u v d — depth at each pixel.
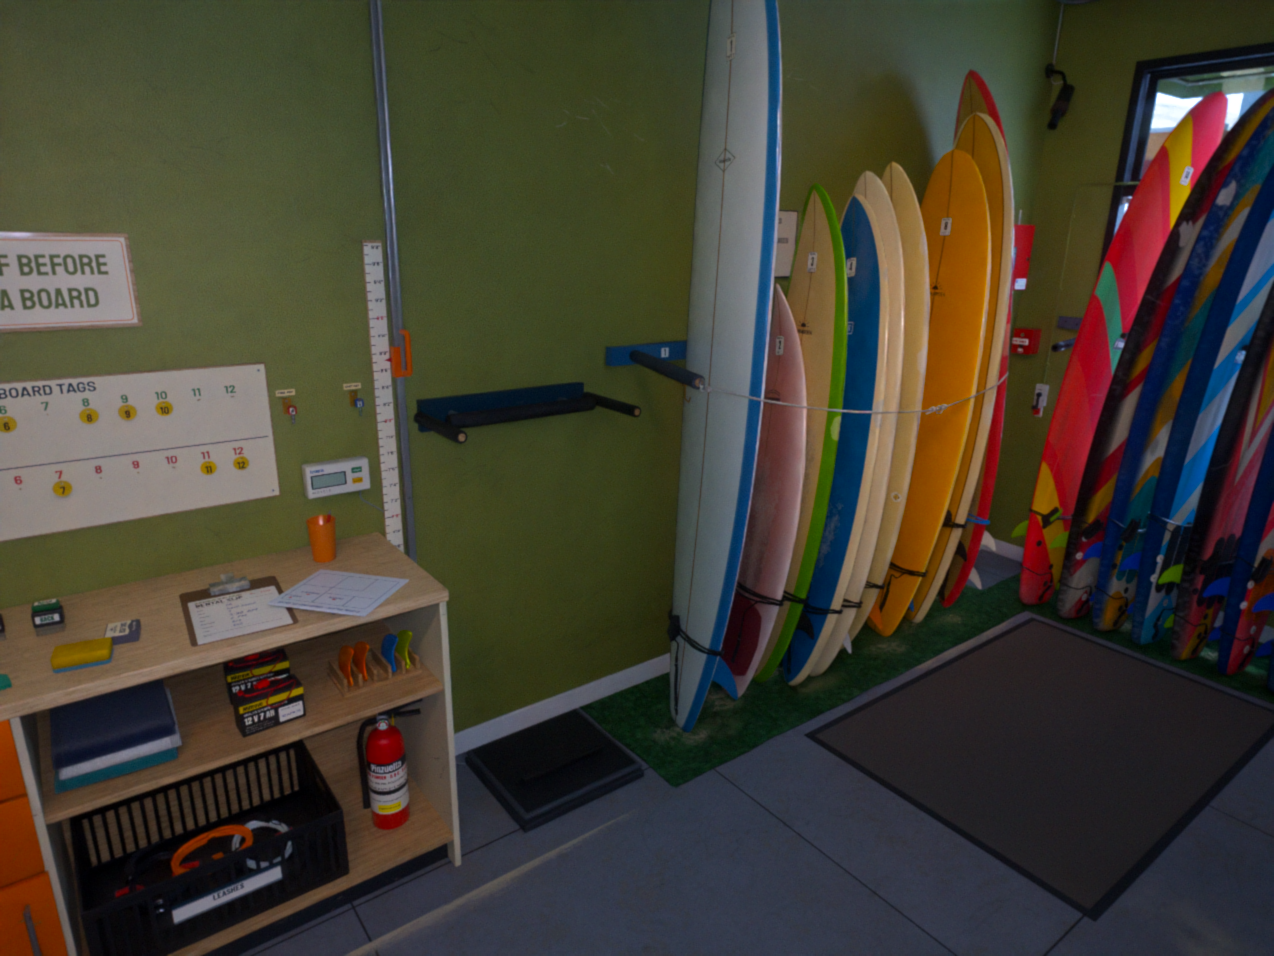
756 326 2.470
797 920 2.205
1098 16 3.909
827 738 2.998
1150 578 3.558
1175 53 3.685
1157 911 2.255
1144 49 3.779
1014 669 3.501
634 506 3.108
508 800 2.579
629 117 2.673
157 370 2.018
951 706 3.217
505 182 2.466
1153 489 3.641
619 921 2.192
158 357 2.024
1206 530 3.343
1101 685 3.388
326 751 2.539
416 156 2.286
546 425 2.773
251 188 2.056
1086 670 3.504
